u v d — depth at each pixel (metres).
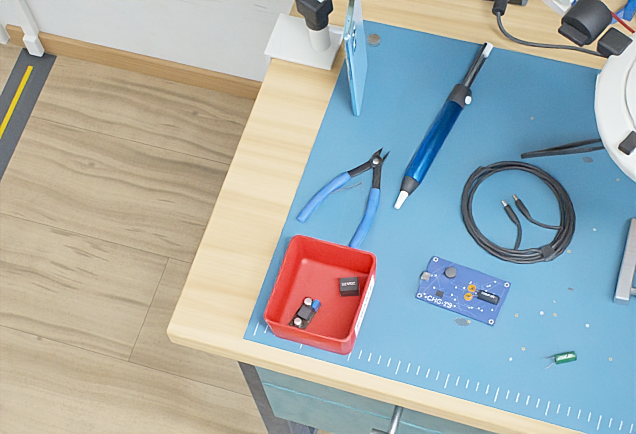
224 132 2.461
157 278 2.360
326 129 1.542
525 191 1.481
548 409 1.381
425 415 1.502
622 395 1.378
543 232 1.459
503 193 1.483
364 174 1.513
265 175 1.530
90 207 2.432
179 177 2.435
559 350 1.405
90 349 2.322
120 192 2.437
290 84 1.574
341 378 1.423
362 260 1.436
